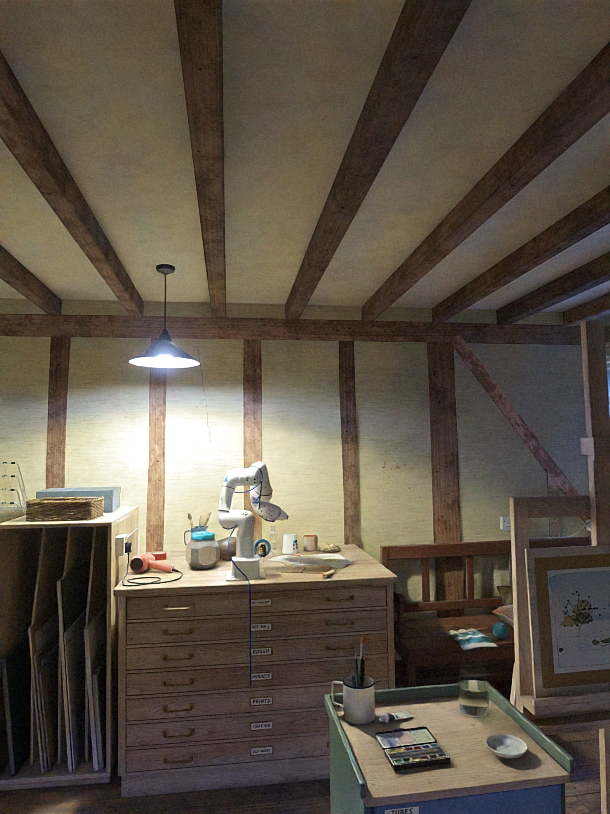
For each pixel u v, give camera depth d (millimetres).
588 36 1143
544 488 3441
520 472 3426
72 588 2500
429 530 3312
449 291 3065
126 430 3107
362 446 3295
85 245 2039
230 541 2768
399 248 2392
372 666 2382
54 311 3011
